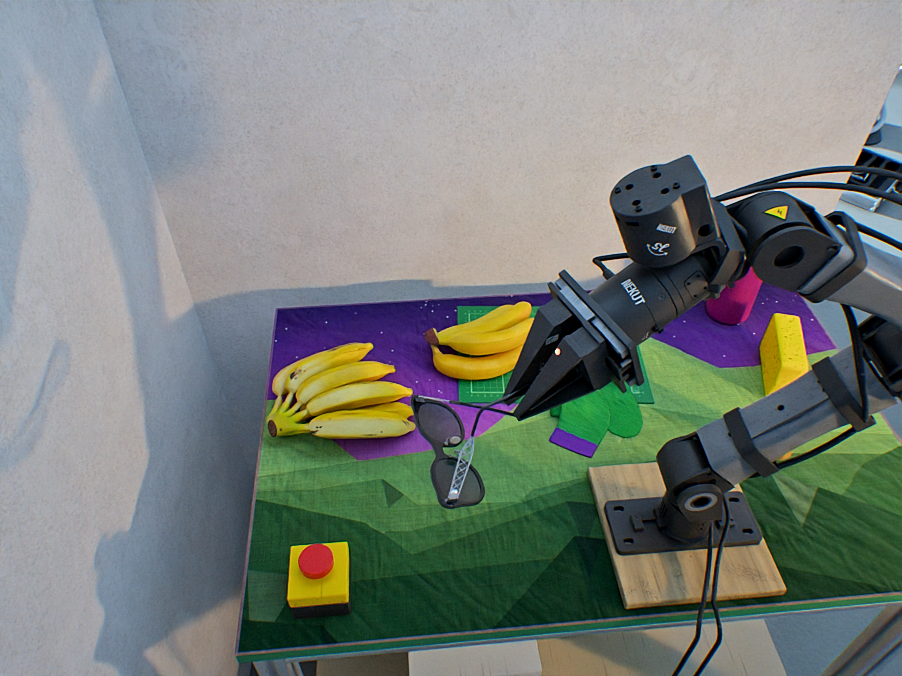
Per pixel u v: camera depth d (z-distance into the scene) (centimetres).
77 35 88.1
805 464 100.9
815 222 62.5
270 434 100.9
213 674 133.1
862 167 59.0
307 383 100.9
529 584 87.9
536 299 125.9
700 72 105.2
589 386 62.7
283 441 103.3
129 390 99.6
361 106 105.5
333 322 121.3
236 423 155.1
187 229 118.8
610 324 57.7
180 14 94.8
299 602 81.5
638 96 107.3
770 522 94.2
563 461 101.1
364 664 139.5
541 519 94.4
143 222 107.4
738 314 119.0
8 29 72.7
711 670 139.0
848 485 98.5
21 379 72.5
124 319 98.9
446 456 68.6
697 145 113.8
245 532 161.5
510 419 106.5
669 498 83.1
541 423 105.9
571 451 102.3
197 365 131.1
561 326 60.1
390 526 93.5
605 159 114.6
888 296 61.4
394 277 129.0
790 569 89.5
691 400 109.3
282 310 123.4
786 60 104.8
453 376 110.4
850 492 97.6
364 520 94.1
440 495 64.3
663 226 54.4
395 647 84.2
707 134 112.6
